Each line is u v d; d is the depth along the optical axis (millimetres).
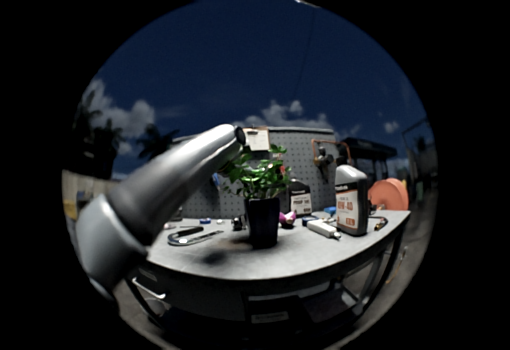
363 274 610
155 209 81
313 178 683
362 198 218
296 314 291
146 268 154
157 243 253
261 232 281
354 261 145
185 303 153
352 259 146
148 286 157
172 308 318
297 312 304
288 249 247
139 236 62
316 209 659
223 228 477
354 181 232
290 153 703
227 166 303
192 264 185
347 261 147
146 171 86
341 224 277
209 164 151
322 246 225
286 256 215
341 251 177
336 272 145
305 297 469
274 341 148
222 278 153
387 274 132
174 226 442
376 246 144
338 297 349
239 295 158
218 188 671
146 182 80
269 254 234
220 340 163
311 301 407
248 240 330
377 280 371
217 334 207
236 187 689
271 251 248
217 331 232
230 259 219
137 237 60
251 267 186
